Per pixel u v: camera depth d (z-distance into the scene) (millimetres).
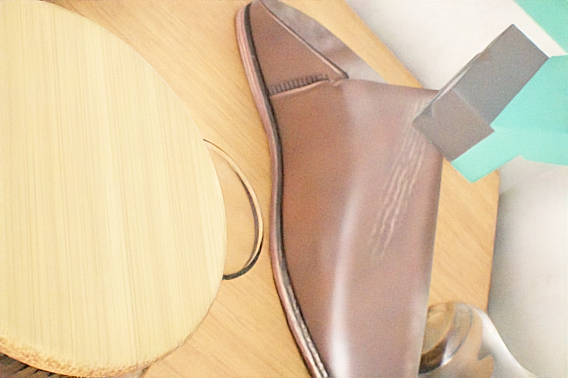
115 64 222
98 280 191
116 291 193
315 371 448
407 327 443
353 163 456
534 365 570
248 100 510
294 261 456
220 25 520
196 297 209
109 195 203
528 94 144
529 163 697
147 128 220
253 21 519
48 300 181
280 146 498
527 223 673
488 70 146
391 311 442
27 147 192
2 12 203
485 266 621
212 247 219
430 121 152
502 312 626
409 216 448
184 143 228
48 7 214
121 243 200
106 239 197
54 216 190
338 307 440
